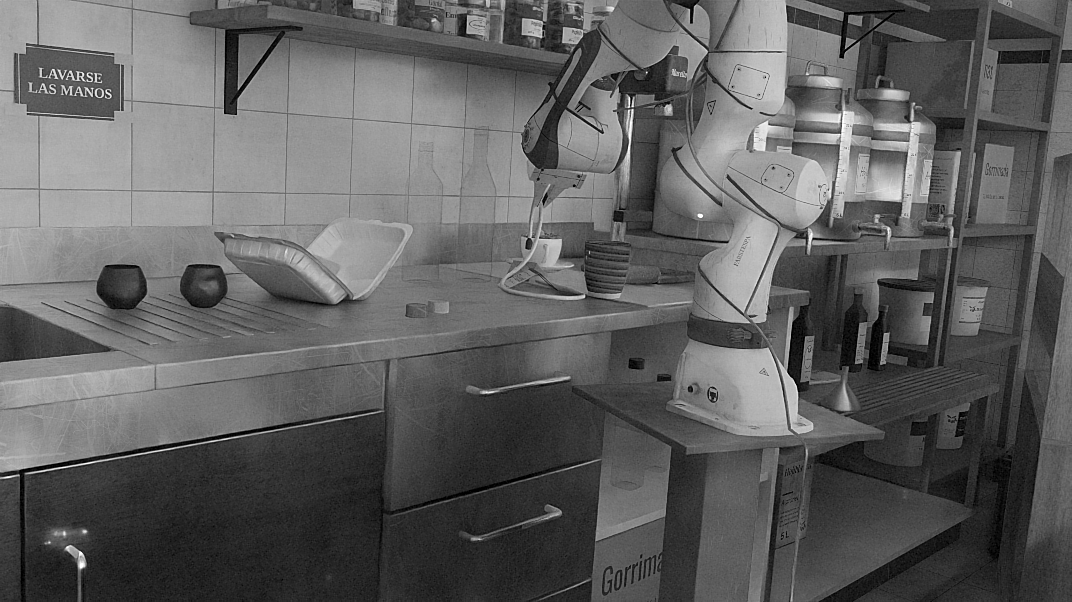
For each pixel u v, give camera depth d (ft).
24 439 3.441
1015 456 9.595
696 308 4.925
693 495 4.983
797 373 9.407
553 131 5.541
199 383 3.821
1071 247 6.775
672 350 7.918
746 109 4.639
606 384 5.389
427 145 7.105
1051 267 7.977
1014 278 12.741
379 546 4.768
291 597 4.338
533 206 6.750
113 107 5.484
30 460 3.466
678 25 5.202
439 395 4.784
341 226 5.861
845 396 8.436
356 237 5.855
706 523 4.932
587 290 6.117
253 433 4.084
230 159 6.037
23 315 4.564
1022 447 9.562
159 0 5.587
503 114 7.586
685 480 5.048
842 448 12.323
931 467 11.128
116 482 3.693
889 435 11.708
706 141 4.766
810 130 8.846
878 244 9.266
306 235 6.452
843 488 11.011
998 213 12.375
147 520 3.804
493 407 5.060
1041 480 7.009
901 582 9.551
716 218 4.887
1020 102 12.559
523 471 5.295
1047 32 11.778
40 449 3.485
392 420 4.616
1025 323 12.684
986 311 13.005
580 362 5.497
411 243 7.081
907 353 11.201
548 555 5.547
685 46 9.068
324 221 6.582
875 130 9.857
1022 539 9.652
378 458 4.571
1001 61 12.682
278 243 4.878
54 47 5.221
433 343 4.641
